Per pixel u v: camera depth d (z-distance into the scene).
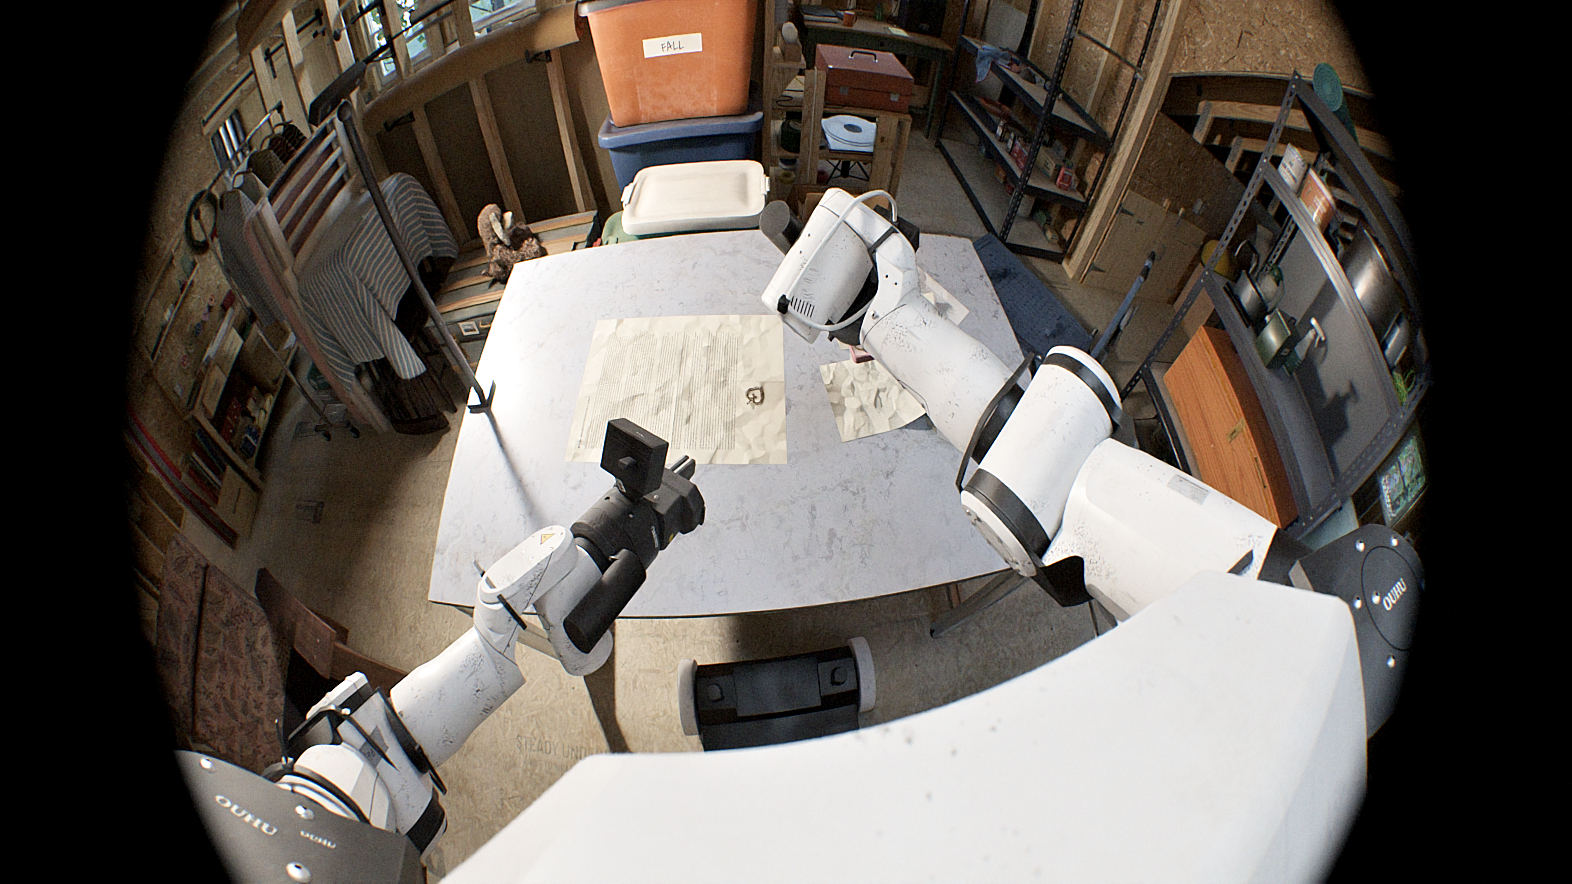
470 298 1.348
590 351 0.834
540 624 1.295
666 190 1.166
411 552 1.340
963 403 0.302
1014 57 2.027
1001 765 0.050
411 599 1.249
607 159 1.780
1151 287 2.303
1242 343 0.802
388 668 0.868
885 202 1.482
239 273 0.655
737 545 0.667
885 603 1.405
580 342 0.845
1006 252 2.079
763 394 0.799
